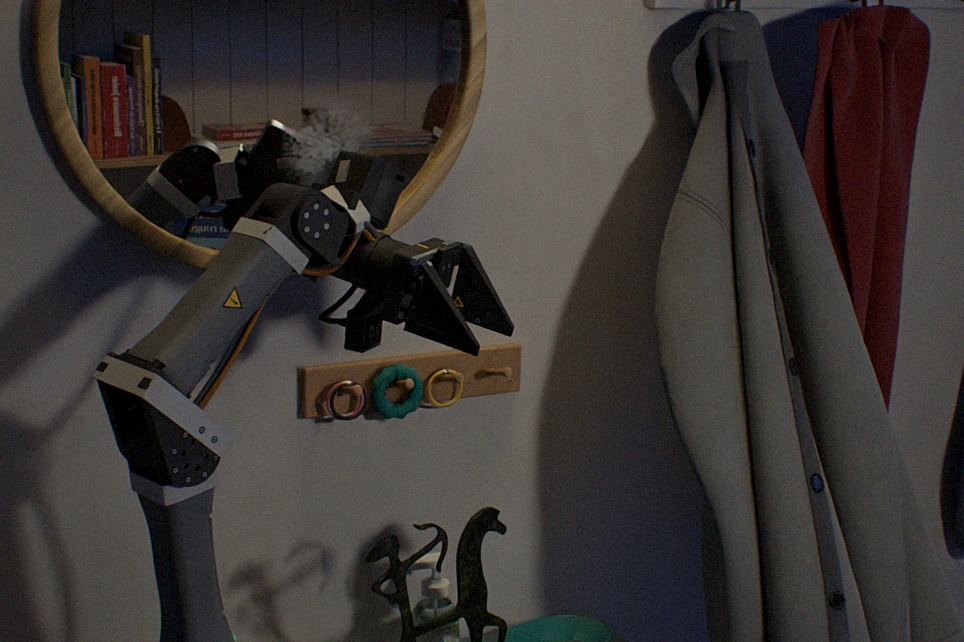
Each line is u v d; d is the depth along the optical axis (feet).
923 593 5.699
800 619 5.358
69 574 5.312
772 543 5.409
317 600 5.793
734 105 5.716
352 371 5.574
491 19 5.536
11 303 4.993
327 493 5.701
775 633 5.411
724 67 5.767
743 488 5.419
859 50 5.958
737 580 5.371
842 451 5.562
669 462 6.411
